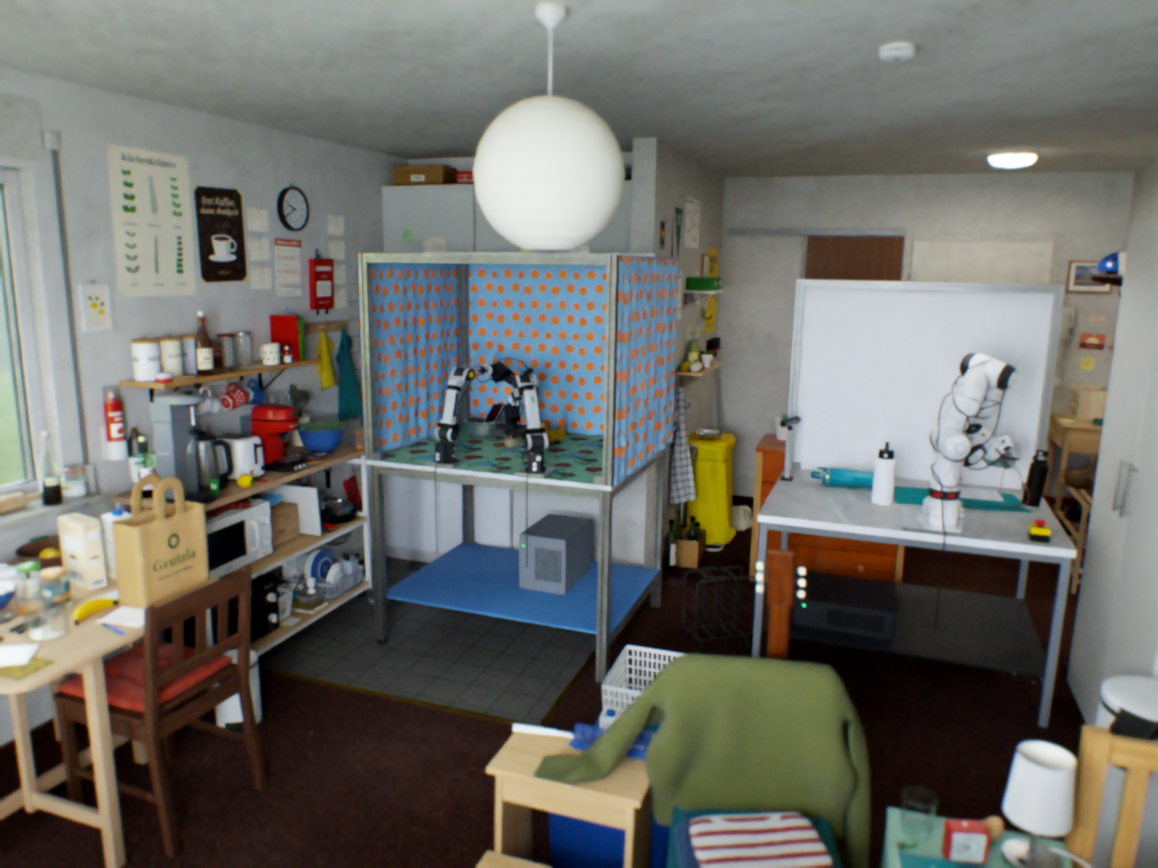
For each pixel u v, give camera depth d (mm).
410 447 4136
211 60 2745
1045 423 3929
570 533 4122
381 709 3450
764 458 4776
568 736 2300
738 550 5460
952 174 5657
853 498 3854
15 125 2895
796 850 1880
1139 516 2850
